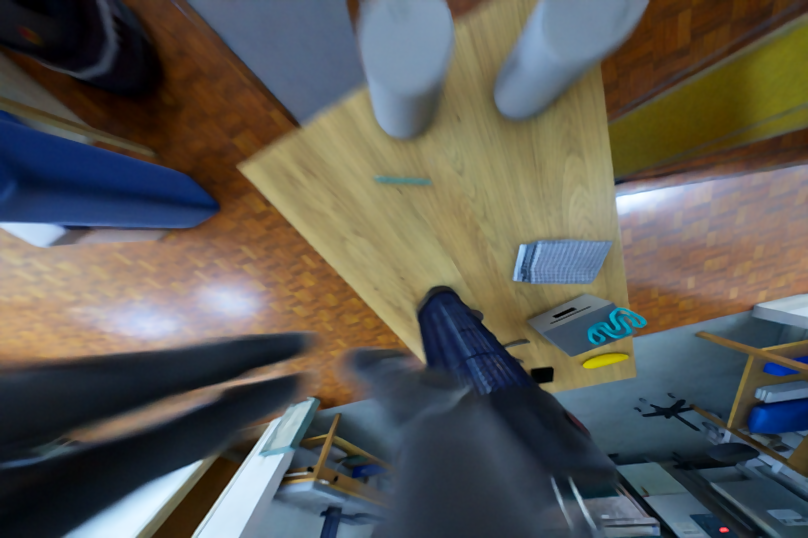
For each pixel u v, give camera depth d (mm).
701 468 2452
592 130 323
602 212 389
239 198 1054
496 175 360
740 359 1614
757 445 1594
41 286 1390
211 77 811
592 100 305
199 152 949
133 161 792
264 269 1277
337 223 412
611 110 836
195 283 1346
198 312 1483
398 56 211
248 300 1412
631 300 1337
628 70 774
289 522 1719
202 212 1027
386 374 59
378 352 85
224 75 807
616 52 750
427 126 316
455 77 295
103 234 909
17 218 609
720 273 1218
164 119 886
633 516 1364
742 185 969
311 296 1381
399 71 217
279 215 1096
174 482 2017
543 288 483
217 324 1543
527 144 335
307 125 329
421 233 419
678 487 2240
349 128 329
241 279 1321
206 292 1384
